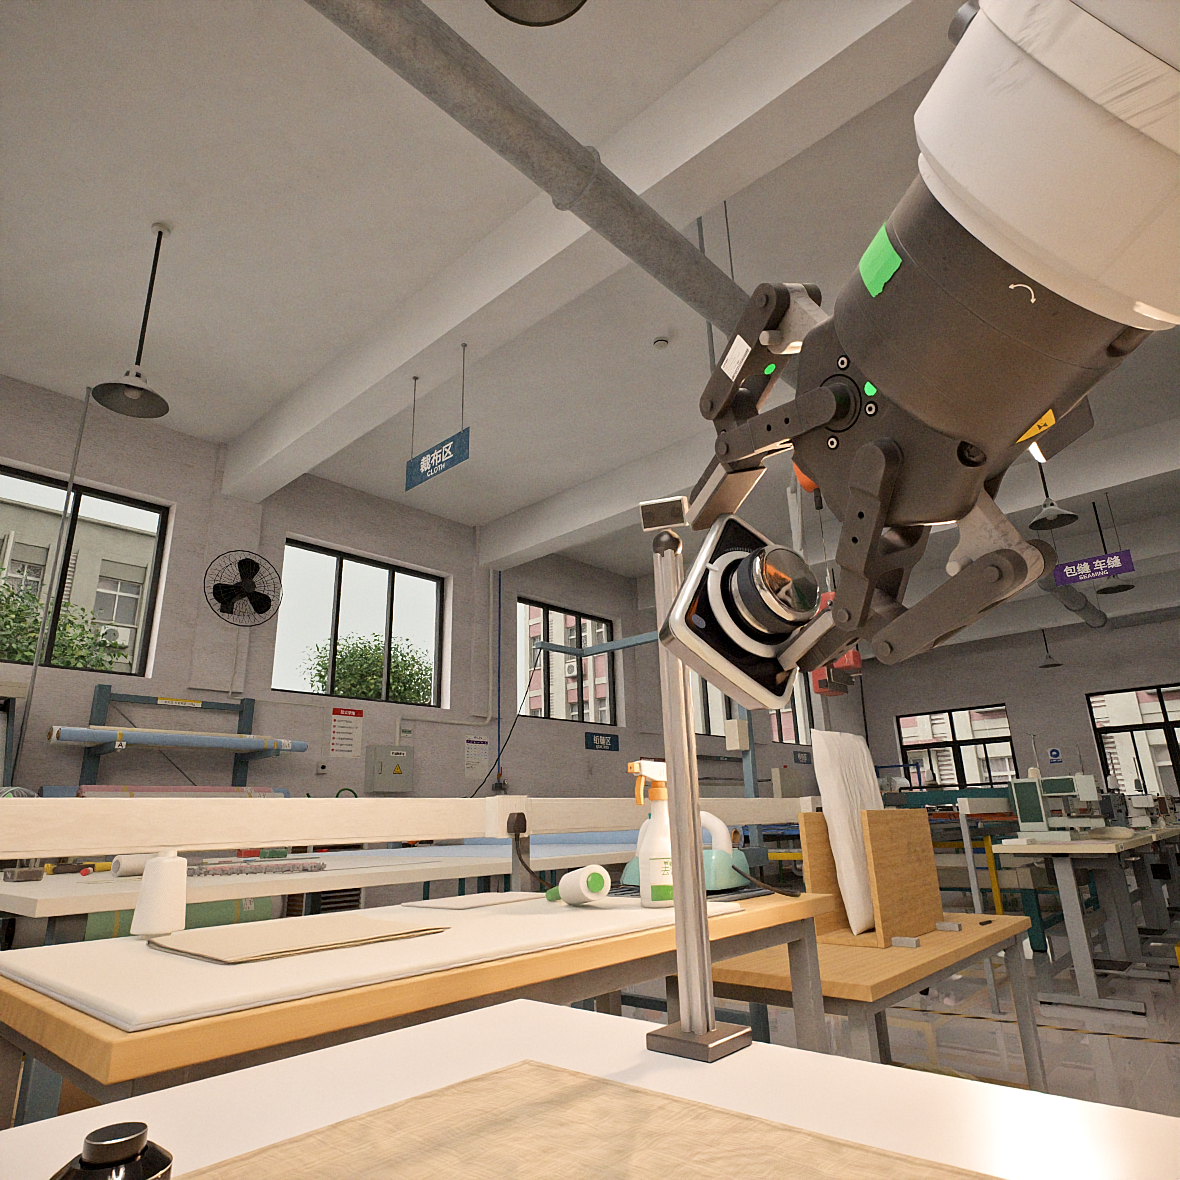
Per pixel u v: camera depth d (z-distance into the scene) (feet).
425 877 5.928
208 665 18.954
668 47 10.421
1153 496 26.254
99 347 16.389
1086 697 41.251
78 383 17.660
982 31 0.554
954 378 0.652
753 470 1.029
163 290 14.742
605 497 22.895
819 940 6.485
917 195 0.646
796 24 9.589
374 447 21.096
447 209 13.040
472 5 9.801
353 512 23.375
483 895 4.712
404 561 24.390
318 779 20.611
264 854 9.358
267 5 9.716
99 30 9.944
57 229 13.175
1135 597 35.472
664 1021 12.086
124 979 2.394
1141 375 18.798
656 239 9.769
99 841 3.558
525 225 12.862
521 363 17.476
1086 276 0.541
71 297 14.844
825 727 9.297
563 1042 1.995
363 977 2.380
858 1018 4.942
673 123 10.808
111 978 2.418
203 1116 1.552
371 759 21.572
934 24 8.746
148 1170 1.118
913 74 9.335
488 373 17.820
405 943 2.956
